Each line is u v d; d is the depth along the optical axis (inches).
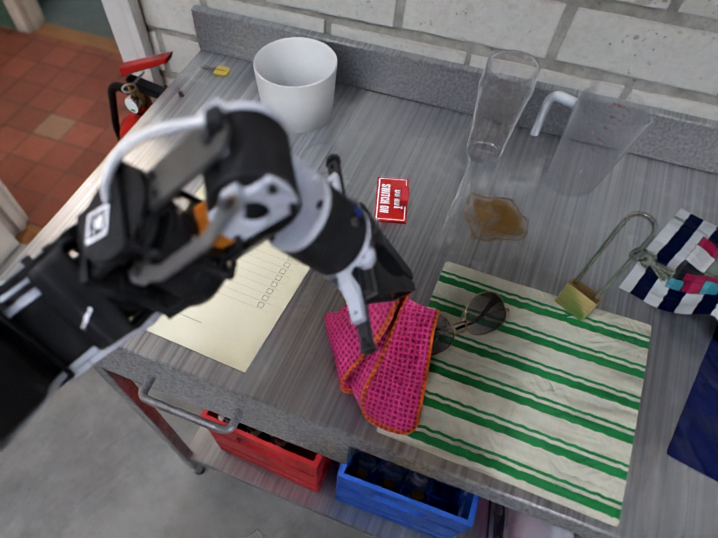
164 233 11.21
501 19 24.11
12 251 70.02
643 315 21.72
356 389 19.07
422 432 19.40
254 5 28.38
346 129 27.59
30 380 11.27
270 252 23.60
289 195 10.19
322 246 12.11
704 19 21.27
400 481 47.96
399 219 24.28
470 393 20.12
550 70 25.29
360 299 13.32
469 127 27.50
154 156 26.85
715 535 17.50
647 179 25.46
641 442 19.09
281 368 20.83
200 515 53.33
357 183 25.68
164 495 54.38
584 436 19.21
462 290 22.43
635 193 25.03
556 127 26.63
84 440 57.44
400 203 24.46
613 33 22.87
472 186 25.44
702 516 17.80
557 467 18.67
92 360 14.44
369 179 25.79
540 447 19.04
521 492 18.30
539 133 27.18
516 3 23.31
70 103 85.55
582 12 22.66
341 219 11.99
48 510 53.84
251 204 10.50
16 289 13.16
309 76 28.46
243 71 30.14
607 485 18.33
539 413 19.67
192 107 28.68
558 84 25.58
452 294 22.34
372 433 19.45
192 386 23.68
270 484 48.52
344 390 19.88
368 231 12.99
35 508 53.96
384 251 15.41
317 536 52.14
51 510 53.84
